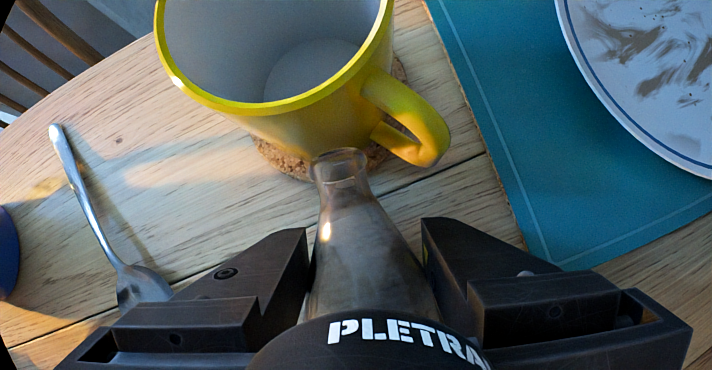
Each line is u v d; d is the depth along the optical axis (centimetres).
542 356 6.4
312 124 11.5
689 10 17.8
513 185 18.2
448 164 19.3
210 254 19.8
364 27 16.5
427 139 11.1
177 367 6.8
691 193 17.2
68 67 59.1
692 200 17.1
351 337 5.3
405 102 10.6
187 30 12.0
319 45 19.4
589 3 17.8
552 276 8.3
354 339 5.2
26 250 21.2
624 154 17.8
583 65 16.7
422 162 14.3
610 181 17.7
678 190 17.3
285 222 19.7
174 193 20.5
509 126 18.6
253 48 17.0
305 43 19.5
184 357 7.4
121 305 18.9
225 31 14.5
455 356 5.3
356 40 18.6
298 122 10.9
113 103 21.7
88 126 21.7
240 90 16.3
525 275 8.6
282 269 11.5
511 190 18.2
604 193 17.7
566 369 6.4
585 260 17.4
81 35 54.2
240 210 20.0
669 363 6.5
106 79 22.0
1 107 56.6
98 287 20.3
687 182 17.3
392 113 10.9
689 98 17.2
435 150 11.7
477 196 18.9
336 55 19.3
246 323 7.6
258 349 8.2
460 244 12.4
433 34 20.2
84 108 22.0
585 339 6.7
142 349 7.5
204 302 8.4
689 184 17.2
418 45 20.2
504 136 18.5
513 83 18.8
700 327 16.7
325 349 5.1
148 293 19.6
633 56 17.8
